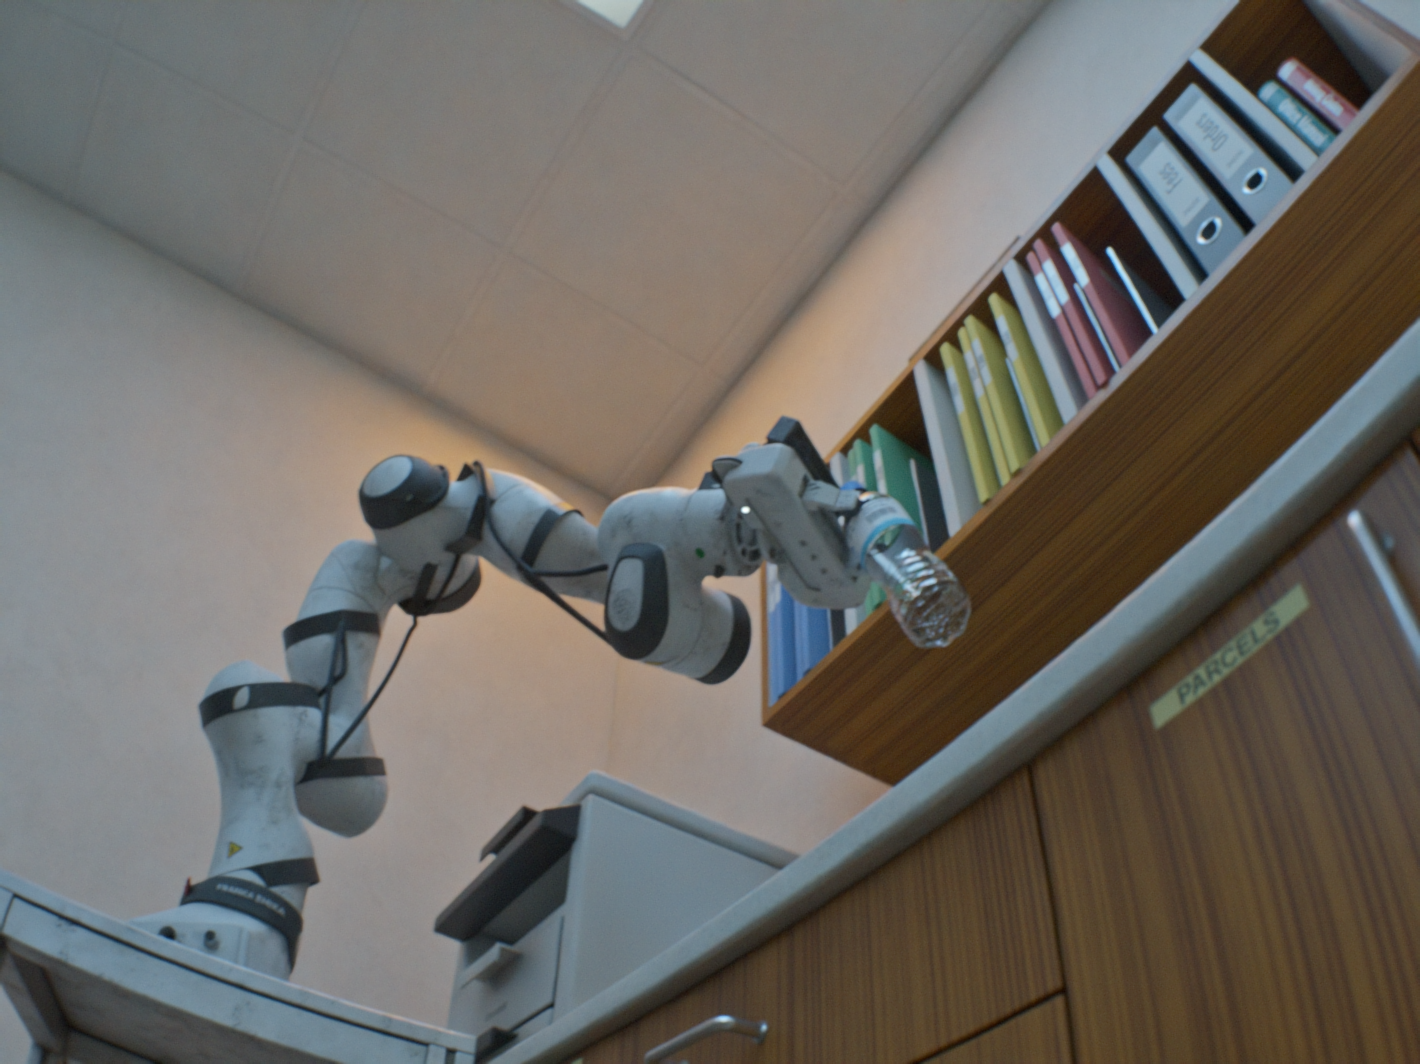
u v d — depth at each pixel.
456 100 2.235
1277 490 0.448
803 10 2.071
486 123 2.275
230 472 2.252
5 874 0.687
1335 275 0.860
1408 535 0.384
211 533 2.125
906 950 0.584
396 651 2.258
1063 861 0.507
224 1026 0.704
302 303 2.606
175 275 2.489
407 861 1.965
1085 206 1.197
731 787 1.862
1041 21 1.993
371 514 1.221
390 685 2.194
